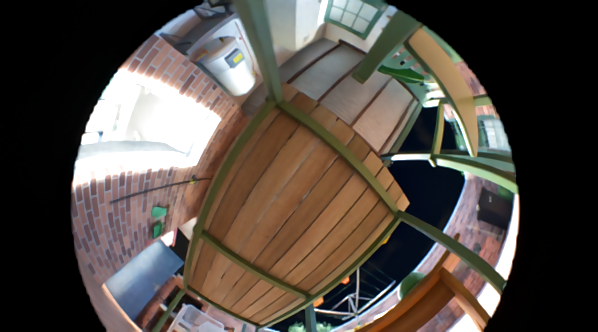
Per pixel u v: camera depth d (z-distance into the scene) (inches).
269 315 28.61
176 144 62.34
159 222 47.44
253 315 29.24
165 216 52.49
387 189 18.27
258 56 4.96
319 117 15.07
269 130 15.66
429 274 10.69
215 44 14.98
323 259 21.95
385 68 9.07
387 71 9.18
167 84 13.26
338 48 52.79
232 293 25.70
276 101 12.49
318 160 16.97
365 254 19.54
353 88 64.94
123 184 17.14
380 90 59.23
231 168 17.18
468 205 49.23
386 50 3.59
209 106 37.89
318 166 17.23
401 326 11.25
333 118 15.06
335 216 19.45
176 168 44.50
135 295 28.20
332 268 22.69
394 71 8.41
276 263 22.23
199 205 91.18
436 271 9.83
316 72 64.17
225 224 19.88
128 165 18.03
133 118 42.76
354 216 19.47
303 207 19.01
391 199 17.38
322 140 16.11
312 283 23.93
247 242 20.87
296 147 16.44
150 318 28.22
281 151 16.60
